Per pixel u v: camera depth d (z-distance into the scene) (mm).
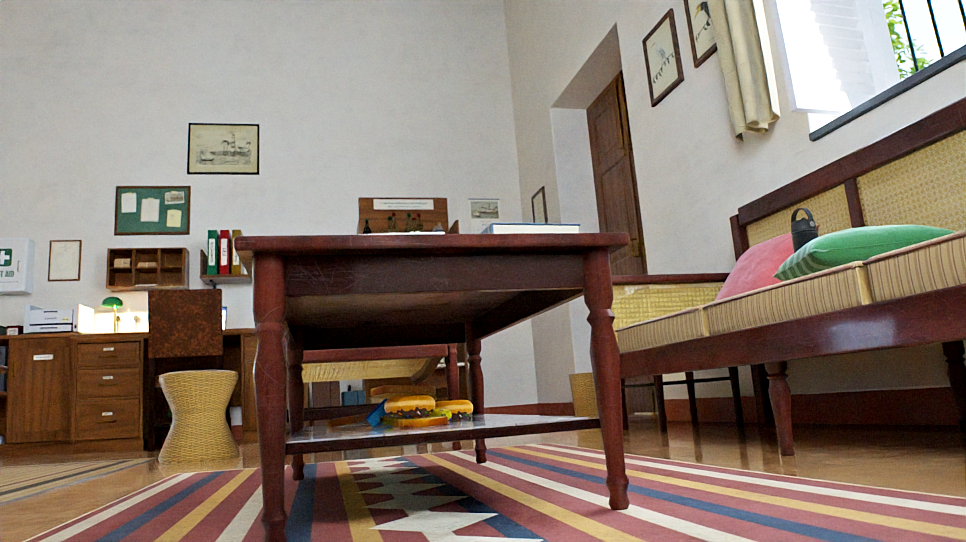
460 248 976
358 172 5471
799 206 2333
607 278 1040
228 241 5076
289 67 5504
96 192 4928
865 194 2038
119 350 4139
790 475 1203
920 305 1095
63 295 4729
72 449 4184
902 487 972
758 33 2509
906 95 1941
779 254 2231
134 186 4984
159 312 3943
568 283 1036
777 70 2512
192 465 2528
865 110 2082
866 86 2348
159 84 5208
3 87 4901
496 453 2140
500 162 5805
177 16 5353
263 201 5231
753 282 2231
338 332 1825
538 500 1132
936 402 1854
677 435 2364
